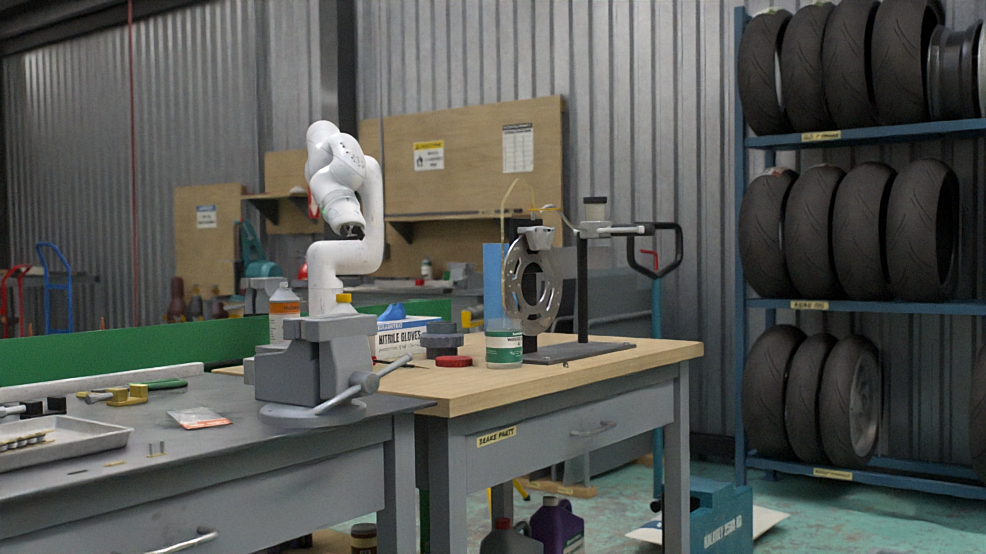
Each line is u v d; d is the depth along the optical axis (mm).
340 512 1511
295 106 6753
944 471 4008
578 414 2077
